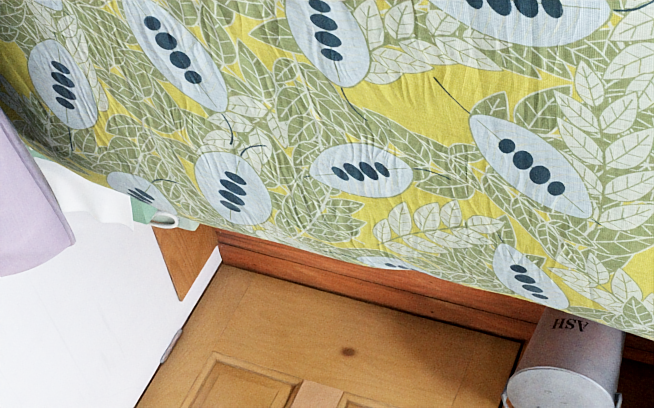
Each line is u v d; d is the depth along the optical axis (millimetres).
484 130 443
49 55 555
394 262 601
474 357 1815
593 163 424
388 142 487
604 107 393
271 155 536
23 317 1456
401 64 432
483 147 454
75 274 1568
